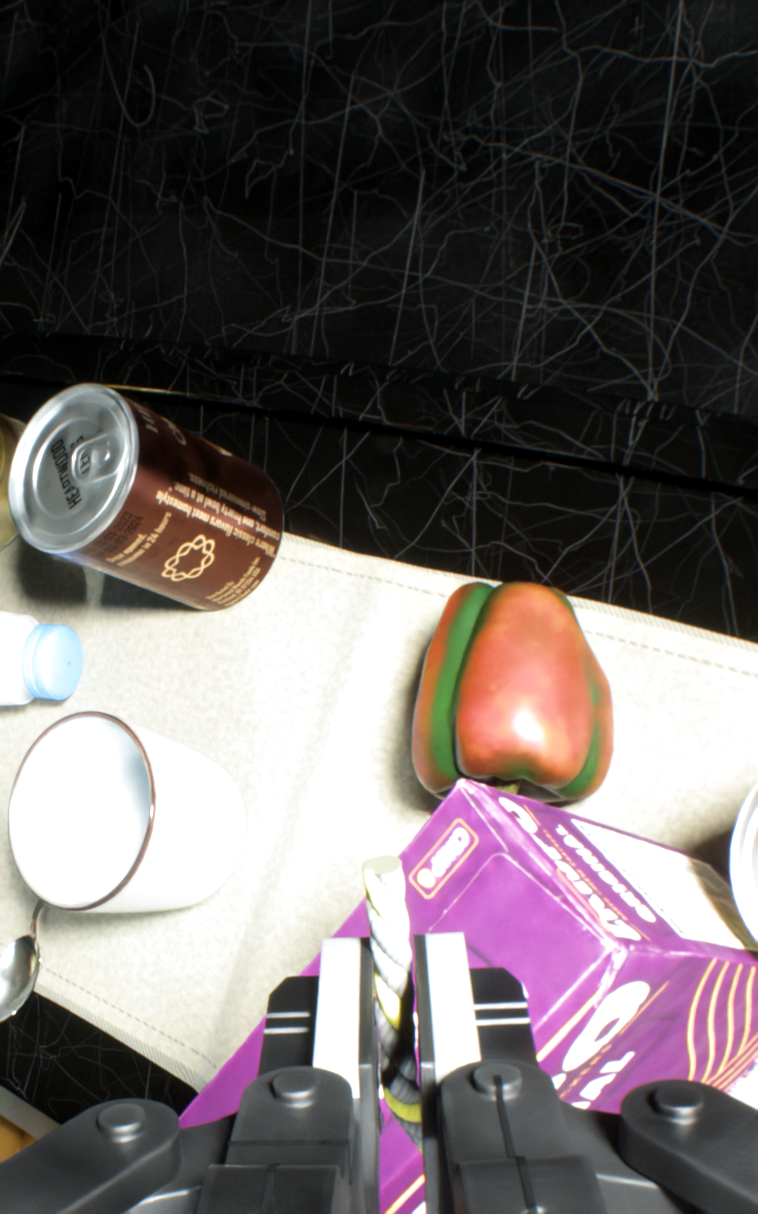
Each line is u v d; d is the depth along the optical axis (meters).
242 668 0.686
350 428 0.660
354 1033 0.164
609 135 0.605
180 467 0.619
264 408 0.684
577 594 0.573
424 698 0.544
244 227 0.749
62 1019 0.741
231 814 0.649
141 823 0.704
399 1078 0.187
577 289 0.611
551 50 0.629
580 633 0.526
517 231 0.634
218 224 0.763
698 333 0.569
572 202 0.616
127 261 0.807
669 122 0.585
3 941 0.775
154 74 0.811
